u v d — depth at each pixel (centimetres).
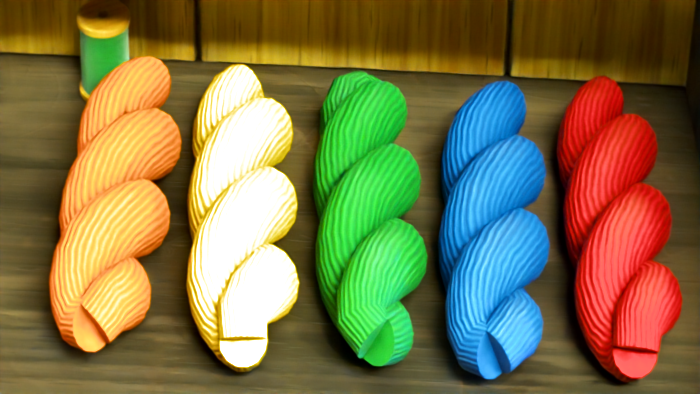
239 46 118.5
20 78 117.4
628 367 97.3
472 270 97.8
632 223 100.2
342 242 100.4
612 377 100.1
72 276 97.8
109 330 96.7
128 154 103.7
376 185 101.9
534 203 110.3
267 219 100.8
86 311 96.9
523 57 118.3
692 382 99.9
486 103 107.7
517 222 100.1
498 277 97.9
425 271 101.5
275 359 100.2
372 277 97.2
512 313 96.6
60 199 109.1
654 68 118.5
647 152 106.3
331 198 102.1
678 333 102.7
